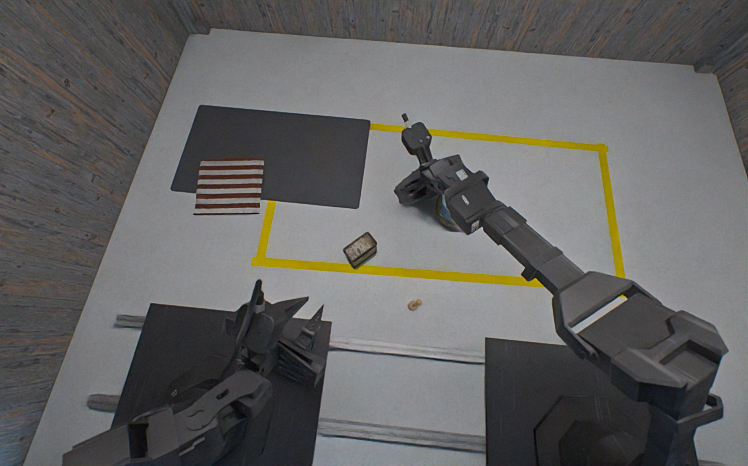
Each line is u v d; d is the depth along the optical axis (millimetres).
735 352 617
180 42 844
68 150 581
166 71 804
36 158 530
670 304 646
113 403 569
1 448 519
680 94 815
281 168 738
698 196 723
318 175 732
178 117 786
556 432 542
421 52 856
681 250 682
